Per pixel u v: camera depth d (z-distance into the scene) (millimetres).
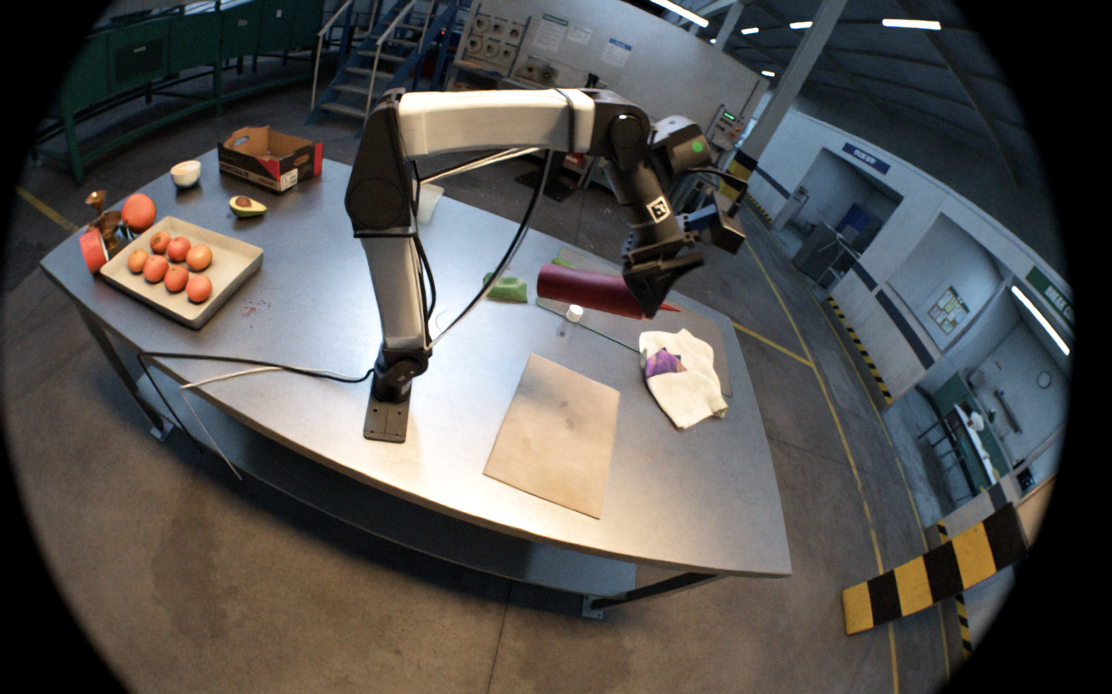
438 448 575
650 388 825
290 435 492
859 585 1400
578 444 667
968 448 3534
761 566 589
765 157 7794
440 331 748
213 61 2325
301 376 566
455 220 1060
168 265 552
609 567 1083
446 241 971
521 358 773
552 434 664
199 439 868
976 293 3265
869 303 3979
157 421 971
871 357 3732
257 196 842
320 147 945
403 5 3554
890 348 3445
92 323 597
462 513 519
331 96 3377
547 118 317
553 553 1068
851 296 4363
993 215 3827
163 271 535
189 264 575
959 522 1788
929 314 3785
